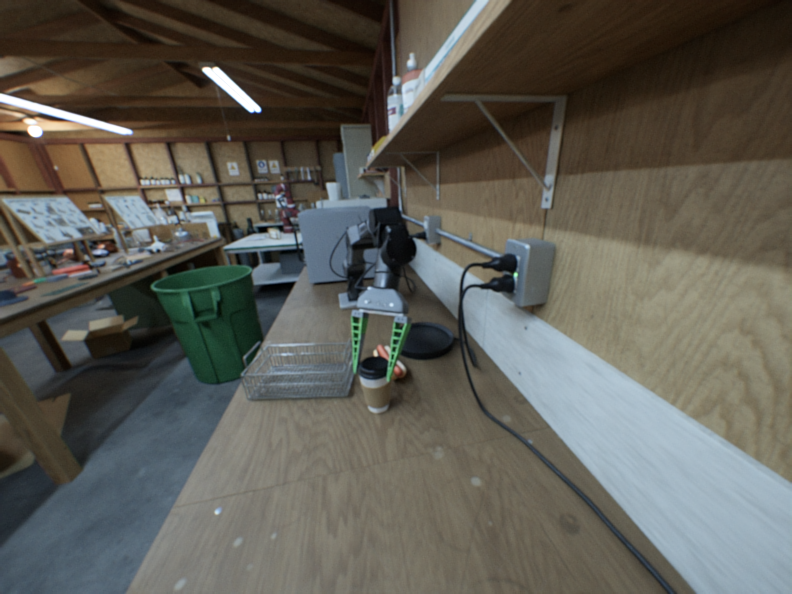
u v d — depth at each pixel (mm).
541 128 469
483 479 425
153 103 3042
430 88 374
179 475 1419
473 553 340
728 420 267
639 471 350
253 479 441
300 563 338
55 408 1921
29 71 3196
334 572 329
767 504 238
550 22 221
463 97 387
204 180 4985
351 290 1096
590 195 390
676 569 319
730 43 237
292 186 5295
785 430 231
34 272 1901
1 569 1082
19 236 1722
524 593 305
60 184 4574
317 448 489
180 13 2443
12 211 1668
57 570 1072
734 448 261
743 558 258
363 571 329
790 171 213
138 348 2661
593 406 411
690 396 296
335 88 3348
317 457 473
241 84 4099
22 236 1729
